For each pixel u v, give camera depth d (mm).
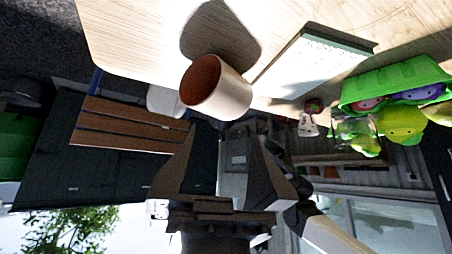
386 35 187
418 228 5151
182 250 130
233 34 192
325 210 4436
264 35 192
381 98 246
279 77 262
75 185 1708
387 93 219
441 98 230
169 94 1320
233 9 163
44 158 1624
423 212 5760
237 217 118
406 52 212
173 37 199
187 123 856
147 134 721
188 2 157
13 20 1027
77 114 1852
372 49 207
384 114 244
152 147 734
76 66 1478
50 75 1637
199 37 198
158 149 752
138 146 695
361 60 217
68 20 1016
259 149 179
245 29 185
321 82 272
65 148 1729
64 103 1808
